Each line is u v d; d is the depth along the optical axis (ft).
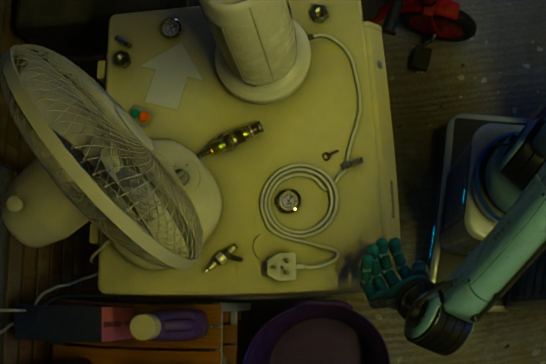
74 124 2.995
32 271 4.798
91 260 4.067
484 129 4.300
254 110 4.130
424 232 5.933
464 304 2.302
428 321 2.376
